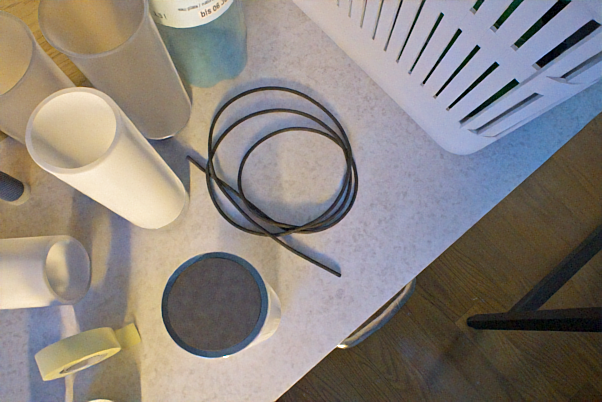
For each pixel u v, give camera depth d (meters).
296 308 0.298
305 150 0.325
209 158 0.314
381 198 0.316
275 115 0.331
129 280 0.303
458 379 1.014
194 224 0.312
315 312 0.297
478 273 1.071
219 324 0.175
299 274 0.303
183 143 0.326
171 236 0.310
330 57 0.343
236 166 0.322
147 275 0.304
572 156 1.140
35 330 0.295
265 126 0.329
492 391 1.008
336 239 0.309
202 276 0.180
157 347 0.292
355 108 0.332
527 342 1.032
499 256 1.080
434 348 1.030
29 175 0.321
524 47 0.186
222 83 0.338
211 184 0.319
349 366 1.022
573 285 1.063
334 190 0.317
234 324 0.175
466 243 1.088
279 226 0.307
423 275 1.070
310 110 0.332
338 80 0.338
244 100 0.334
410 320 1.046
